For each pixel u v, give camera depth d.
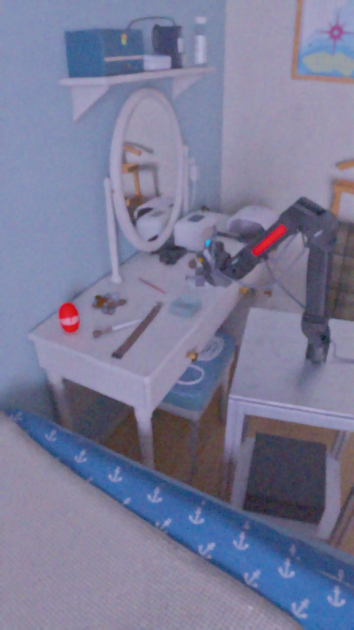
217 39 1.803
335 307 1.976
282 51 1.781
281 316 1.319
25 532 0.889
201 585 0.783
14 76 0.962
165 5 1.398
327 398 1.019
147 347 1.179
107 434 1.858
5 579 0.807
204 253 1.149
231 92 1.990
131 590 0.795
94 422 1.754
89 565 0.839
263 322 1.293
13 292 1.169
